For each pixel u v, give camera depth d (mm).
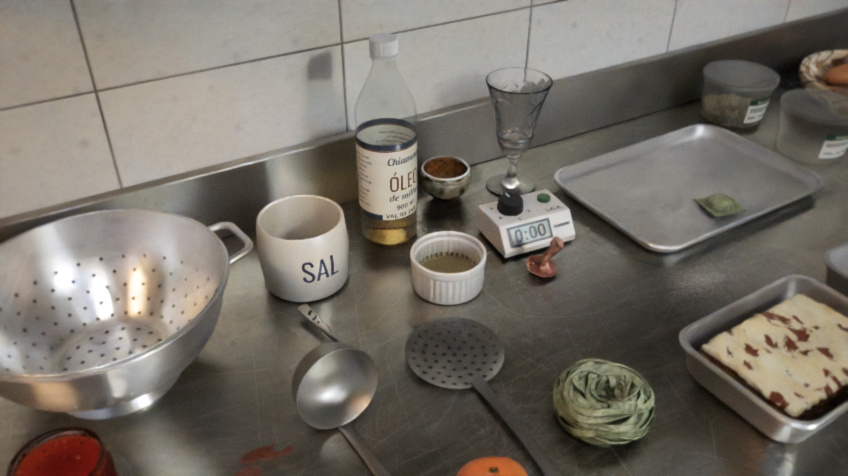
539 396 749
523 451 692
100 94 827
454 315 851
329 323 839
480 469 620
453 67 1053
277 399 745
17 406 737
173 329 801
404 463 681
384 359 792
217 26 855
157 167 904
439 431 712
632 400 691
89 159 857
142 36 818
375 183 908
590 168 1116
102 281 823
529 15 1076
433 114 1054
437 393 752
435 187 1010
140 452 691
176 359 668
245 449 694
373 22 953
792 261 936
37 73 783
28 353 751
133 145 875
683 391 754
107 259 825
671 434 709
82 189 870
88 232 810
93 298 816
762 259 940
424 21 991
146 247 826
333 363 728
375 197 920
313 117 979
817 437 706
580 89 1172
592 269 922
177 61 851
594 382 717
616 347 807
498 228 930
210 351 802
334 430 712
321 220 915
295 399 675
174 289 889
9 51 760
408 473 672
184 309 804
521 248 937
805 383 709
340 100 987
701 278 908
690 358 746
